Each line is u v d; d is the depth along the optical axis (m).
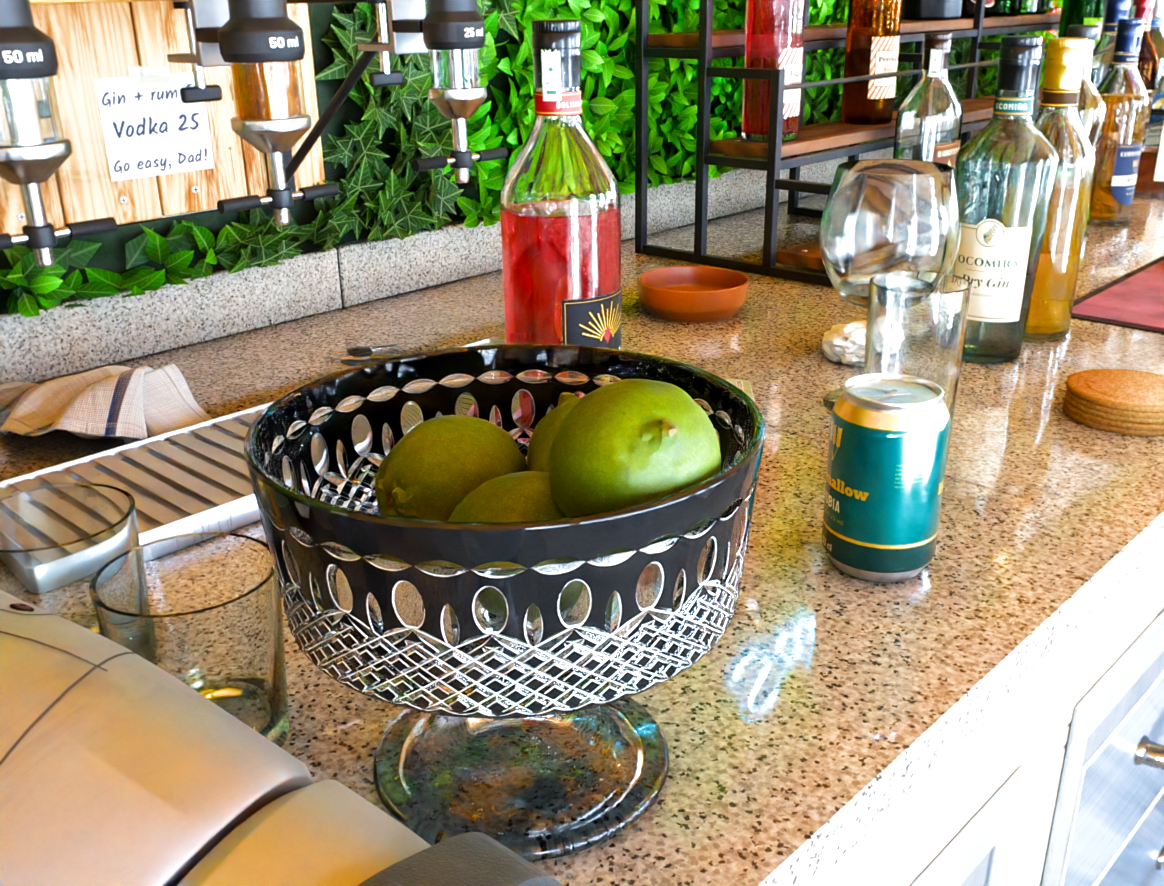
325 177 1.224
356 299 1.280
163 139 1.075
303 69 1.163
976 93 2.165
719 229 1.649
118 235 1.076
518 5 1.313
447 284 1.368
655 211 1.617
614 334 0.830
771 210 1.347
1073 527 0.732
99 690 0.163
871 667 0.586
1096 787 0.931
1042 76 2.343
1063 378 1.006
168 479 0.785
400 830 0.164
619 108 1.456
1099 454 0.844
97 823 0.144
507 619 0.377
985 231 0.996
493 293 1.324
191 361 1.099
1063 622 0.647
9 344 1.017
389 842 0.158
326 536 0.382
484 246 1.399
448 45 0.861
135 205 1.073
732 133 1.642
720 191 1.715
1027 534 0.724
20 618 0.175
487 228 1.395
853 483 0.647
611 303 0.817
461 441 0.478
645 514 0.372
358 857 0.152
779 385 1.002
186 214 1.124
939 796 0.662
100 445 0.897
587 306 0.803
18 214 0.998
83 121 1.018
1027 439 0.874
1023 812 0.802
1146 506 0.759
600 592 0.379
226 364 1.088
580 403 0.410
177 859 0.144
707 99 1.369
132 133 1.052
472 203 1.350
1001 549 0.706
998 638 0.610
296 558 0.402
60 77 0.994
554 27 0.752
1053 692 0.777
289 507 0.389
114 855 0.142
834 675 0.580
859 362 1.045
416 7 0.910
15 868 0.139
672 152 1.585
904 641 0.609
